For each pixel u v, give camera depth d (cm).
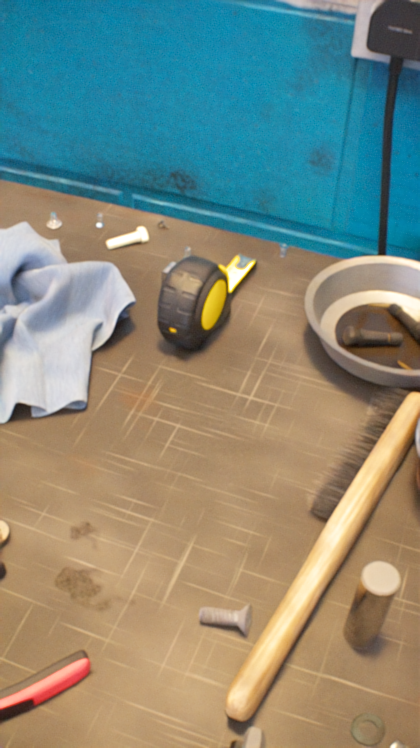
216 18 68.9
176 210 84.4
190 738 43.7
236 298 72.2
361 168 73.7
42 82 79.4
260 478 57.6
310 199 77.8
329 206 77.6
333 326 68.3
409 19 56.5
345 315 69.4
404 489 57.3
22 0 73.9
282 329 69.4
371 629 46.3
